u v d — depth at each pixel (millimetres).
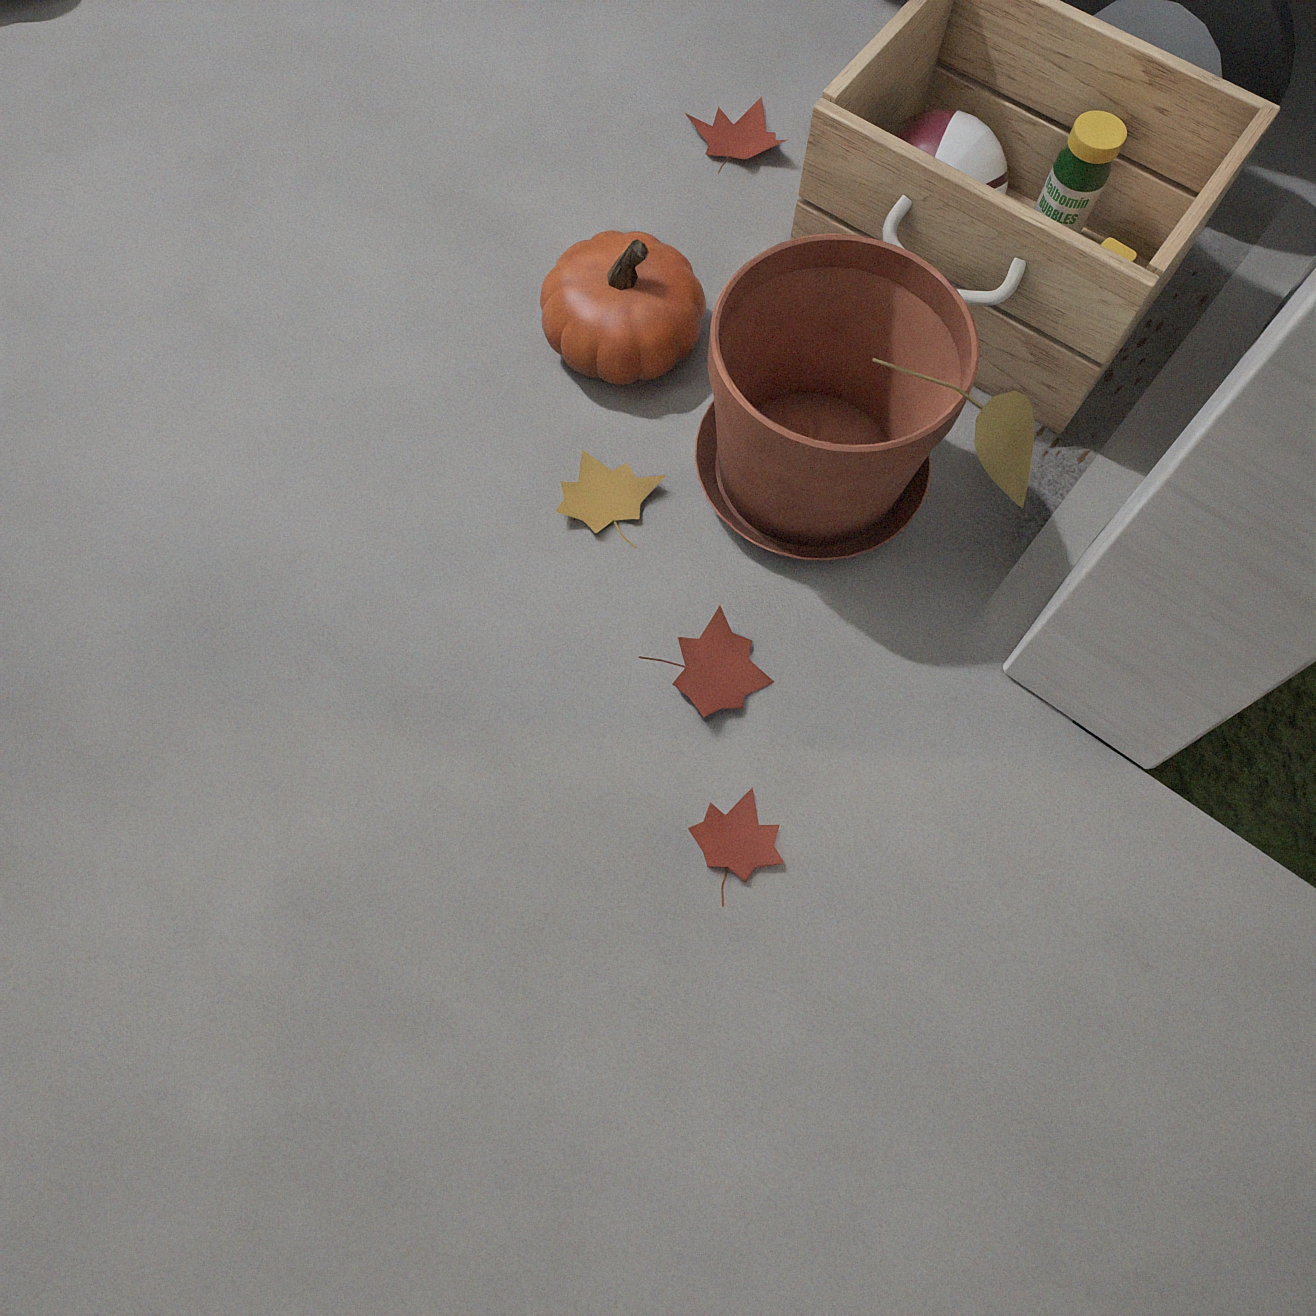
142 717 740
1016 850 717
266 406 839
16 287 878
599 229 914
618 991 678
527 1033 667
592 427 838
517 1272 618
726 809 724
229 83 970
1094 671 689
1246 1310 618
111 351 856
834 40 1006
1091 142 795
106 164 930
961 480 826
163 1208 626
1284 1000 684
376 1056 660
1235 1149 650
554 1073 658
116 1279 612
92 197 916
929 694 758
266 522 800
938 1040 670
